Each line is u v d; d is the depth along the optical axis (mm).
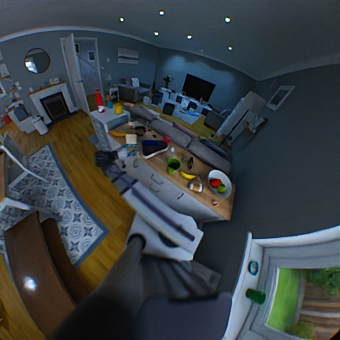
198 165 913
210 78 3043
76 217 960
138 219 426
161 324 70
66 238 770
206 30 923
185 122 3095
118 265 97
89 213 1046
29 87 895
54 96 1526
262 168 755
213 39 1166
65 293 263
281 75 844
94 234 921
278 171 544
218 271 478
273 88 1053
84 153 1556
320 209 158
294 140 468
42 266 306
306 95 364
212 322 71
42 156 1244
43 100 1333
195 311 92
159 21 956
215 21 602
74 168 1338
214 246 722
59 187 1087
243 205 749
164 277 186
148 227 414
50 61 945
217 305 99
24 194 720
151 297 107
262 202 561
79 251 744
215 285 372
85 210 1050
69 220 905
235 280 329
